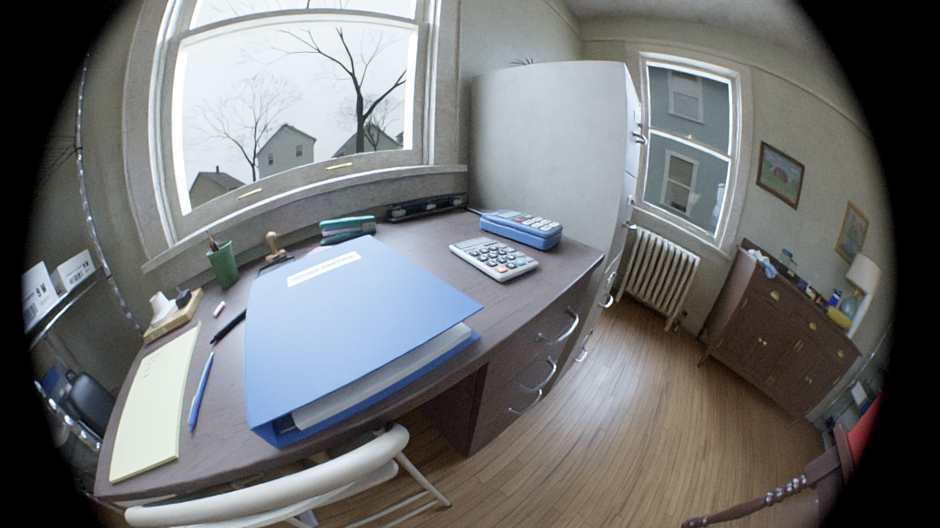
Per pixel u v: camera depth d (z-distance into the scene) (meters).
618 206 0.466
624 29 0.502
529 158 0.627
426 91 0.606
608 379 0.949
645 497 0.320
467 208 0.731
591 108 0.390
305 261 0.318
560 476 0.553
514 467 0.625
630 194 0.566
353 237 0.531
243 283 0.330
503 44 0.611
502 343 0.258
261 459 0.086
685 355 0.942
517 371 0.423
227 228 0.331
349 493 0.245
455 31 0.455
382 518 0.399
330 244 0.496
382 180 0.660
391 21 0.348
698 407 0.569
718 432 0.355
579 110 0.421
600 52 0.832
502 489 0.541
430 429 0.788
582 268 0.412
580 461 0.592
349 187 0.596
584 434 0.705
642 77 0.726
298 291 0.243
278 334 0.174
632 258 1.356
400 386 0.193
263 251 0.482
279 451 0.102
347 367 0.157
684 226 1.054
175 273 0.226
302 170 0.502
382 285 0.262
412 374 0.206
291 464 0.227
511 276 0.360
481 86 0.613
